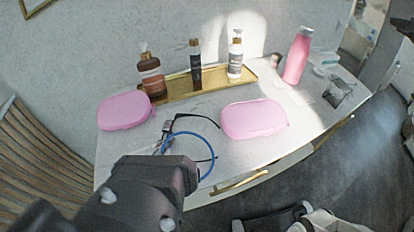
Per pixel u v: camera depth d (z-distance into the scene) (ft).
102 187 0.294
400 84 5.784
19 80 0.846
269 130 1.037
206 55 1.795
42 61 0.937
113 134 1.170
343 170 3.277
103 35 1.149
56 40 0.899
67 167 1.776
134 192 0.295
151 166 0.513
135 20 1.183
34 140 1.165
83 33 1.024
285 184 3.377
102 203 0.238
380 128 4.060
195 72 1.422
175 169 0.496
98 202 0.231
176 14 1.287
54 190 1.268
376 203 2.080
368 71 4.947
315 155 3.826
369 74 4.934
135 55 1.472
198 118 1.258
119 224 0.196
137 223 0.220
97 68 1.378
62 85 1.279
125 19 1.132
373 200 2.206
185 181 0.538
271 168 3.055
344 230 0.824
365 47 8.400
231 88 1.515
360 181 2.837
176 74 1.649
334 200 2.737
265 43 1.901
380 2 4.357
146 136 1.150
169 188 0.397
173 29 1.406
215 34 1.605
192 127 1.196
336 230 0.946
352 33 9.319
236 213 3.023
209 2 1.278
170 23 1.343
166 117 1.280
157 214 0.275
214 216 3.010
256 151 1.022
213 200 2.683
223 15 1.438
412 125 2.521
